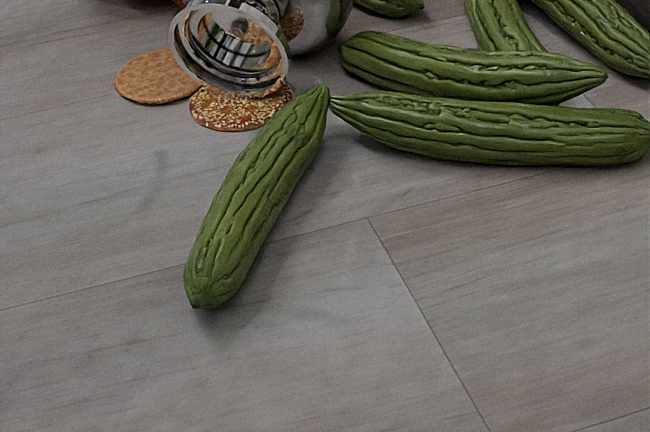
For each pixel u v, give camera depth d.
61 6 1.011
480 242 0.755
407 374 0.677
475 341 0.692
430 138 0.801
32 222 0.800
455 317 0.707
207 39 0.877
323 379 0.678
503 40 0.860
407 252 0.752
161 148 0.851
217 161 0.835
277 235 0.773
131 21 0.984
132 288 0.745
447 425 0.647
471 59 0.824
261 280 0.743
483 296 0.719
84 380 0.690
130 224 0.791
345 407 0.662
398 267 0.743
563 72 0.791
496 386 0.665
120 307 0.733
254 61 0.878
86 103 0.900
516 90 0.805
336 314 0.716
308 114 0.807
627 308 0.703
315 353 0.694
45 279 0.757
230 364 0.692
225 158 0.837
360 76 0.886
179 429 0.658
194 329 0.715
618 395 0.654
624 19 0.871
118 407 0.673
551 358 0.678
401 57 0.855
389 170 0.815
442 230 0.766
